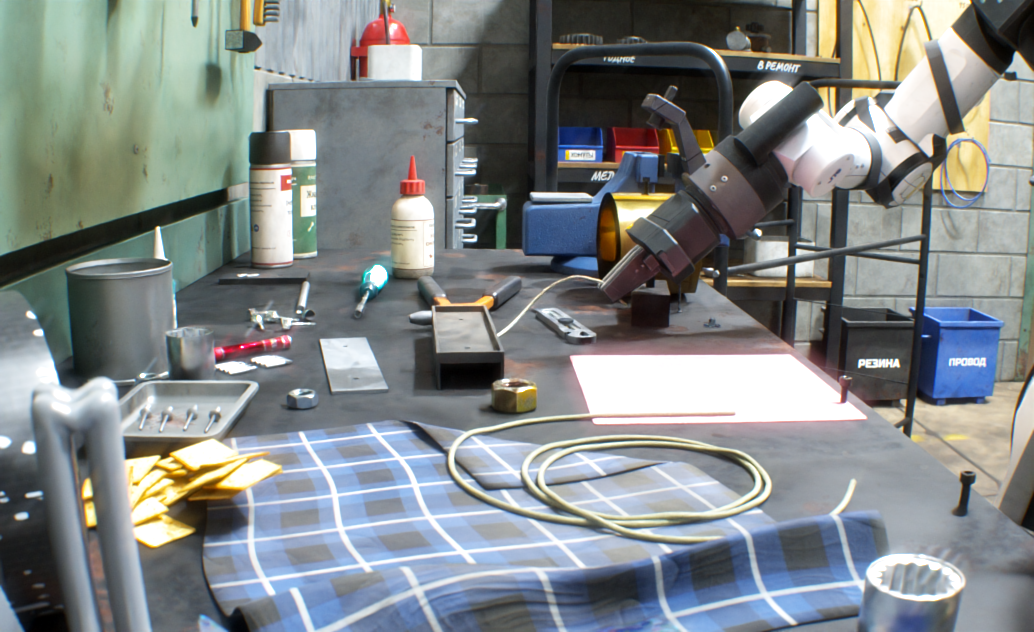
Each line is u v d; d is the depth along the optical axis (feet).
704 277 11.390
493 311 3.638
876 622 1.105
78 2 2.578
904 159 3.735
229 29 4.408
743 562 1.411
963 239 13.286
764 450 2.106
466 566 1.297
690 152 3.192
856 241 13.214
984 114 12.887
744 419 2.323
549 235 4.517
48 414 0.785
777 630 1.317
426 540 1.621
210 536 1.586
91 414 0.803
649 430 2.249
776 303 13.329
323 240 6.067
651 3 12.449
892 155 3.753
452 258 5.018
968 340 12.420
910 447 2.105
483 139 12.705
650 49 6.680
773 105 3.106
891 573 1.172
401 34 9.714
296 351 2.961
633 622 1.320
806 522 1.449
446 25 12.384
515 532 1.664
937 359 12.447
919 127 3.743
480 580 1.261
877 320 13.303
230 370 2.655
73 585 0.817
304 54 7.133
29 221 2.363
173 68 3.589
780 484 1.899
